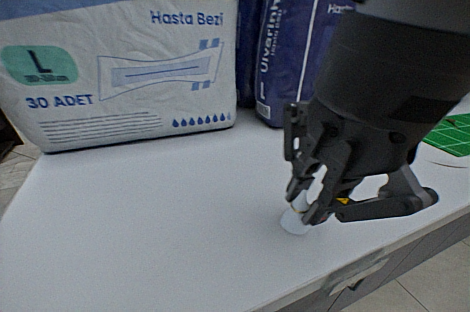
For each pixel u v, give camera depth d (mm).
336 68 111
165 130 378
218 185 284
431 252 953
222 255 198
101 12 259
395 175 126
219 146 375
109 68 292
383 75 95
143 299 165
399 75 92
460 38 79
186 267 188
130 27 275
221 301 165
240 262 193
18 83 267
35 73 269
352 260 198
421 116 101
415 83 92
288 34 333
